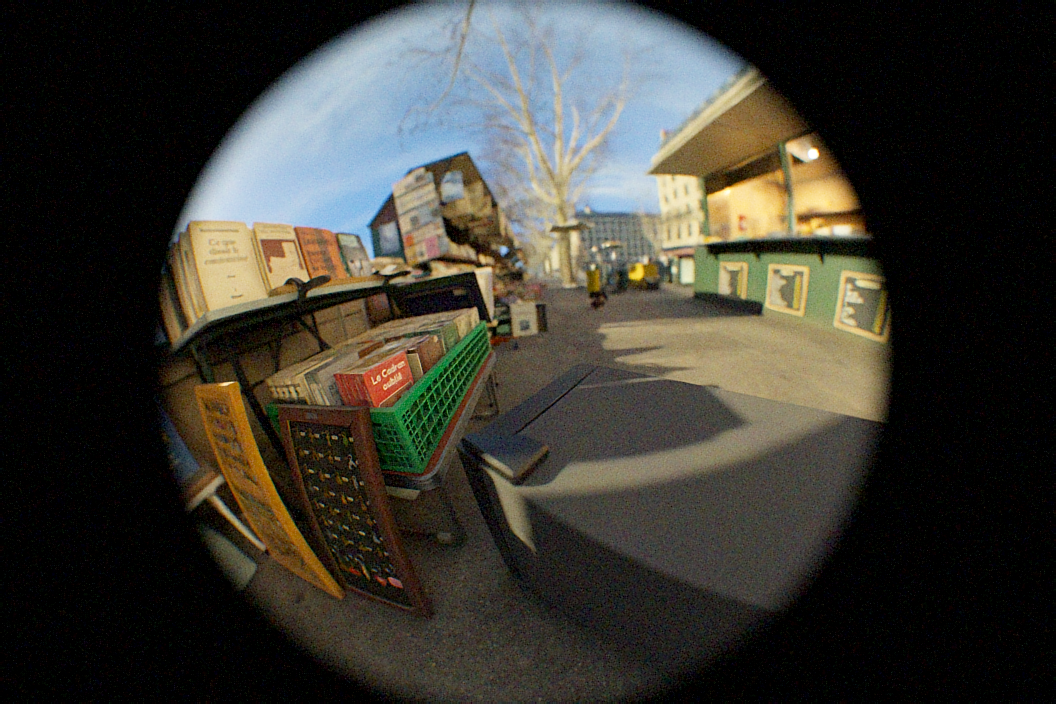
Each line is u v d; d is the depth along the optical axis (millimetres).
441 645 215
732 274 2425
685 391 270
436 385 407
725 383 899
